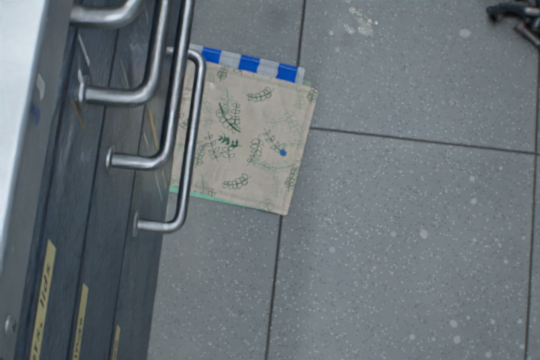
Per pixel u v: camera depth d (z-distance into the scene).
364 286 1.248
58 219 0.540
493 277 1.254
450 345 1.231
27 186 0.363
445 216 1.273
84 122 0.584
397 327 1.236
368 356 1.226
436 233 1.267
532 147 1.299
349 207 1.274
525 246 1.265
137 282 0.930
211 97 1.303
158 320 1.232
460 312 1.242
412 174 1.286
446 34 1.337
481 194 1.281
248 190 1.273
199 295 1.241
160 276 1.246
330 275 1.251
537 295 1.249
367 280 1.250
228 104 1.301
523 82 1.321
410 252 1.260
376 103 1.310
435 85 1.318
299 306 1.240
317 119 1.303
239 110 1.299
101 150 0.654
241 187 1.273
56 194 0.528
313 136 1.297
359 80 1.318
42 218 0.507
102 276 0.716
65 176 0.546
